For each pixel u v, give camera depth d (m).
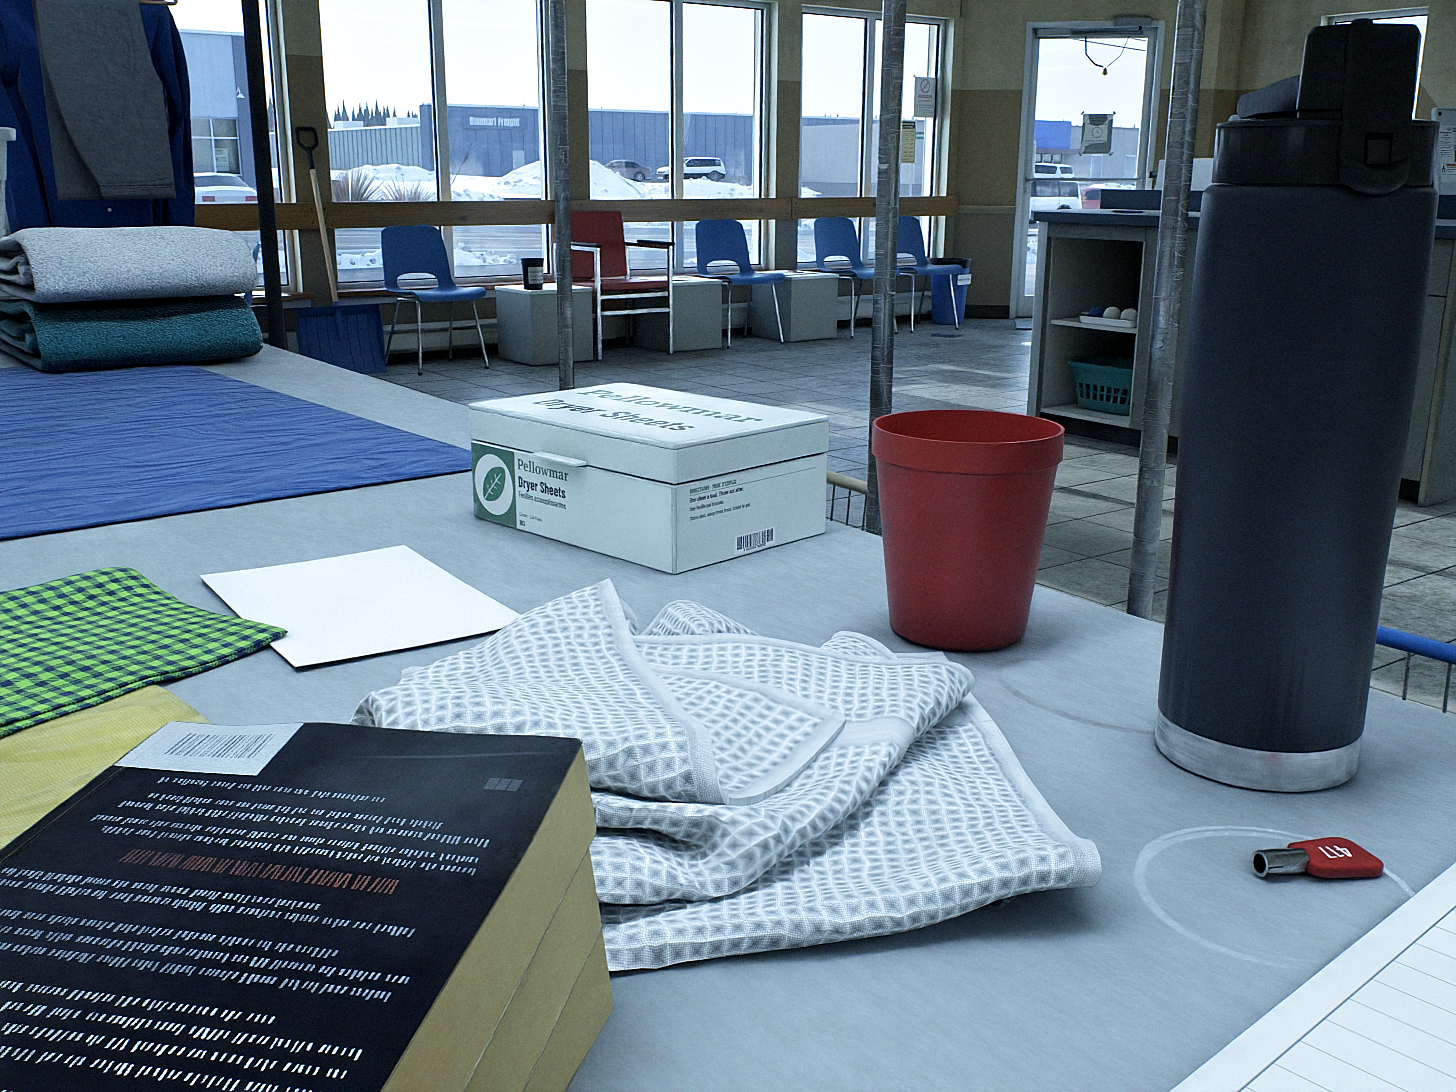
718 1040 0.336
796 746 0.458
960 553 0.588
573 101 8.171
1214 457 0.457
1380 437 0.440
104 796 0.311
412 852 0.289
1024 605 0.610
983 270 10.246
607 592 0.557
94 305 1.430
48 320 1.386
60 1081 0.220
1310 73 0.421
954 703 0.513
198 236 1.469
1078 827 0.447
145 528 0.811
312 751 0.330
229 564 0.738
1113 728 0.526
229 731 0.343
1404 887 0.410
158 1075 0.221
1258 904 0.400
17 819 0.447
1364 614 0.460
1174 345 1.093
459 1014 0.250
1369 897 0.404
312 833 0.296
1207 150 9.788
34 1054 0.226
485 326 8.145
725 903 0.385
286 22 7.121
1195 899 0.403
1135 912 0.395
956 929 0.386
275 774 0.320
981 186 10.095
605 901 0.372
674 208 8.682
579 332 7.833
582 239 8.229
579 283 8.049
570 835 0.318
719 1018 0.345
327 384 1.355
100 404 1.210
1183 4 1.028
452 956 0.254
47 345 1.373
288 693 0.557
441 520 0.833
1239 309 0.441
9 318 1.561
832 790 0.426
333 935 0.260
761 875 0.403
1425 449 4.511
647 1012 0.347
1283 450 0.441
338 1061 0.225
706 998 0.353
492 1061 0.269
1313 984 0.354
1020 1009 0.349
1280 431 0.440
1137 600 1.147
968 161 10.064
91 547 0.770
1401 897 0.404
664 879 0.380
